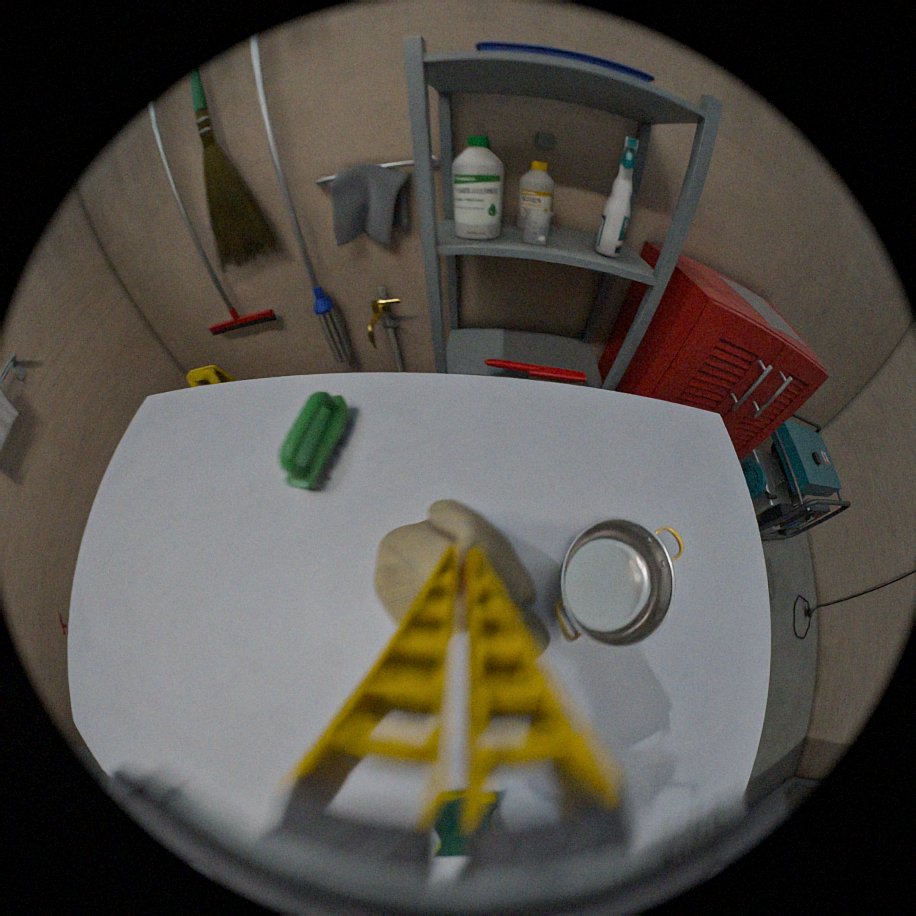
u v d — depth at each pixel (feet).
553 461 1.226
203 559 0.997
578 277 2.226
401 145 1.234
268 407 1.462
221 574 0.969
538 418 1.348
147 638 0.726
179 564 0.970
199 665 0.732
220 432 1.392
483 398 1.418
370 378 1.524
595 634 0.844
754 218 0.896
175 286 2.076
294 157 1.162
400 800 0.538
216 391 1.604
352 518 1.115
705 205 1.097
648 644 0.812
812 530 2.735
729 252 1.364
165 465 1.289
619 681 0.756
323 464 1.133
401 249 2.179
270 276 2.328
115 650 0.605
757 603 0.792
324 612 0.923
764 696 0.522
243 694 0.707
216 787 0.378
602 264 1.288
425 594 0.250
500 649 0.193
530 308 2.660
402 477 1.205
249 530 1.083
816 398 2.157
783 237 0.825
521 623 0.541
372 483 1.194
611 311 2.475
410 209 1.802
